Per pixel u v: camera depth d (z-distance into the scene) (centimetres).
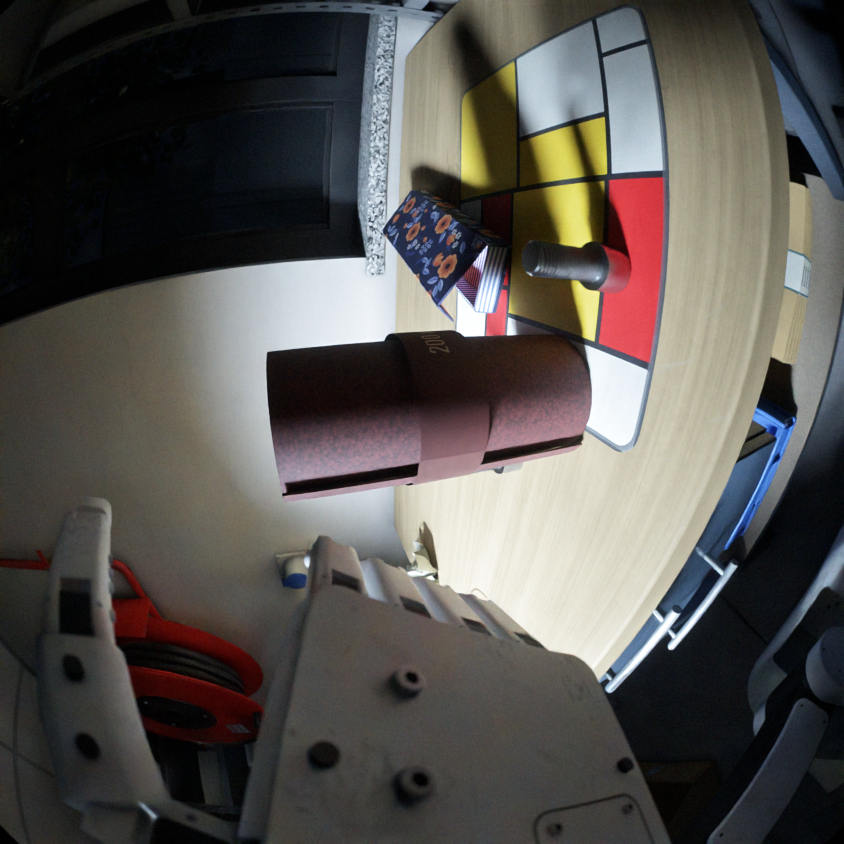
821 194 31.0
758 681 40.7
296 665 5.1
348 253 70.0
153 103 40.3
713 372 15.4
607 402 23.3
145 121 41.8
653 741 99.7
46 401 49.3
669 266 16.8
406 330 62.9
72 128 33.5
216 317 57.9
